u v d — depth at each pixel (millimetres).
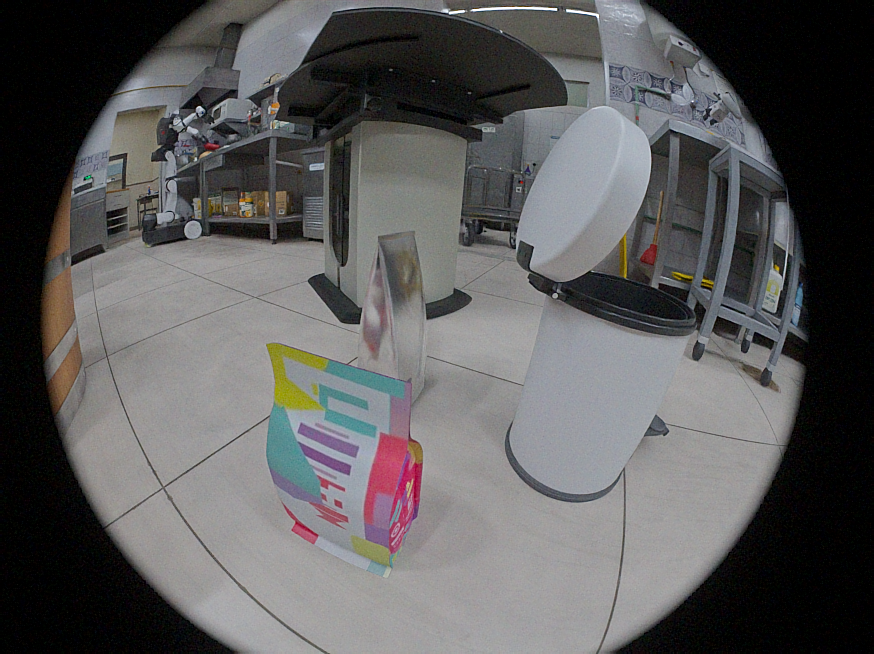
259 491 330
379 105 607
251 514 293
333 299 964
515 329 905
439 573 258
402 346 449
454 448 450
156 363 551
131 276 1237
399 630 187
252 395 518
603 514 318
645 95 1169
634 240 1495
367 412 215
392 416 207
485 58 525
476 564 269
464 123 835
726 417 467
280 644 139
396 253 426
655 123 1216
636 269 1598
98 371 452
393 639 176
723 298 841
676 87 1013
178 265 1463
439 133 777
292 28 2052
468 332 863
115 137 3390
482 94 778
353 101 819
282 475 238
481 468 412
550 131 3978
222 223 3581
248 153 2338
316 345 727
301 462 226
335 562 258
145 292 1000
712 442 405
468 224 2348
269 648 127
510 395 589
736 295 992
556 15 2258
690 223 1322
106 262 1663
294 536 280
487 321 950
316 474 221
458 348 768
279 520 296
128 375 481
